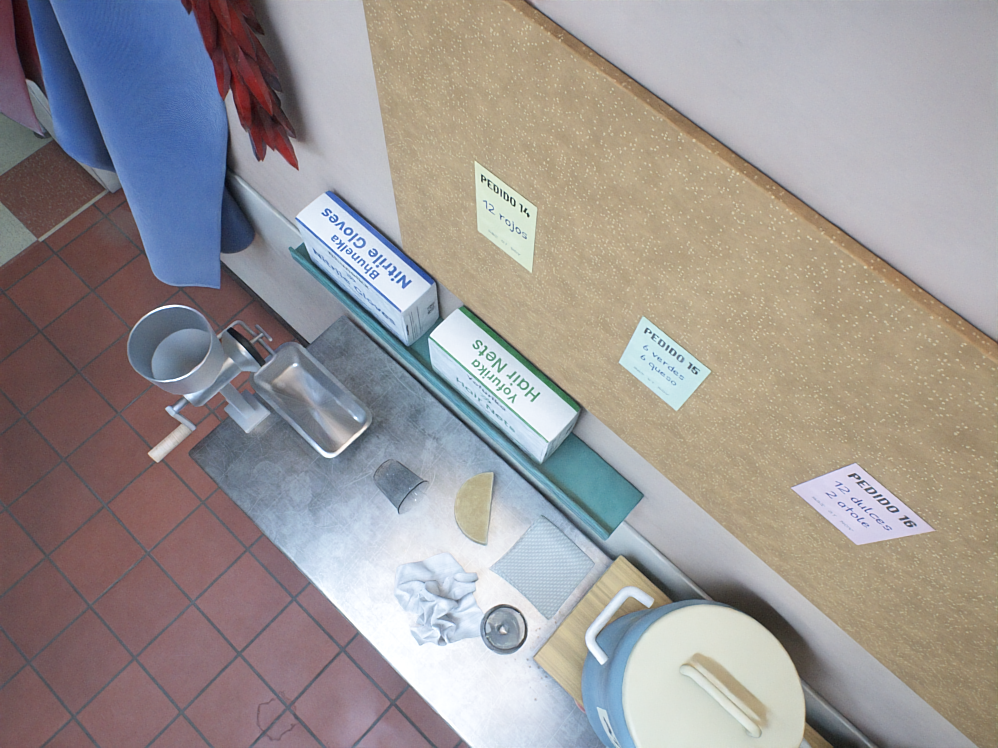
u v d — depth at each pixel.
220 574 2.130
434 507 1.421
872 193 0.395
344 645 2.075
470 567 1.384
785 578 0.839
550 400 0.935
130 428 2.272
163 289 2.441
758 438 0.651
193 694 2.018
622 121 0.479
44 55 1.082
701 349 0.612
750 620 0.929
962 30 0.305
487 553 1.394
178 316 1.186
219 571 2.133
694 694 0.891
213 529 2.174
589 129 0.509
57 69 1.113
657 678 0.899
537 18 0.474
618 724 0.913
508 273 0.784
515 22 0.484
